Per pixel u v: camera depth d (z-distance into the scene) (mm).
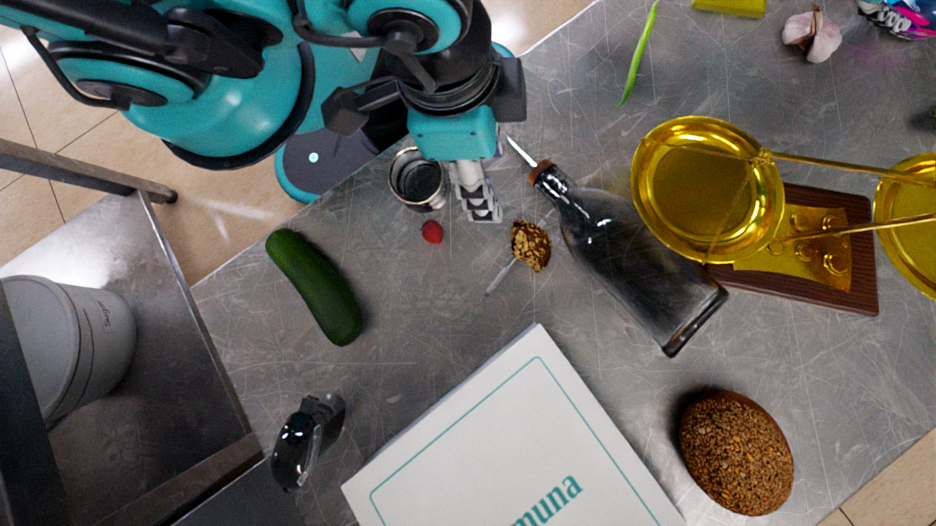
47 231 1812
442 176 664
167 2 332
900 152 673
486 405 563
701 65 747
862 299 587
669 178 589
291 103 590
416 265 715
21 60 2064
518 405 558
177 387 1381
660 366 636
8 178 1902
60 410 1212
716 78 738
